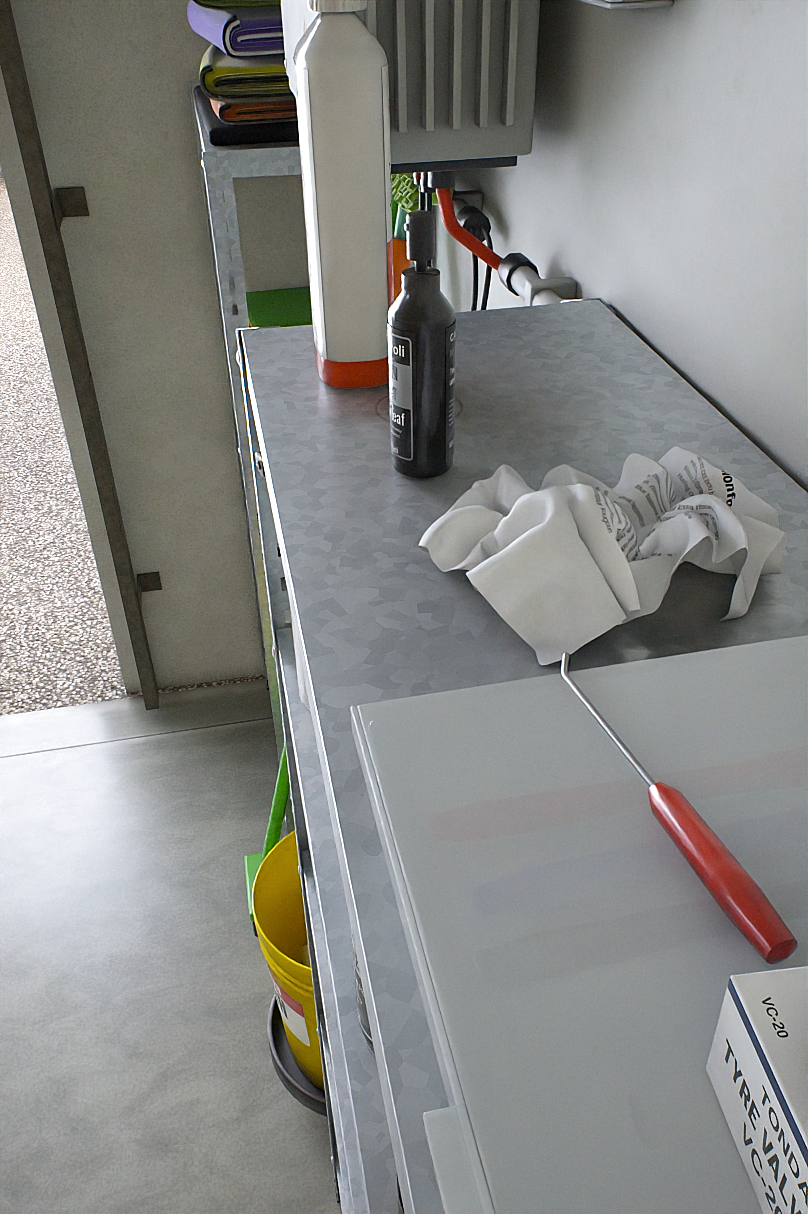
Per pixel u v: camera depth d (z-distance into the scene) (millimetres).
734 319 653
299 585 511
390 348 562
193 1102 1710
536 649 463
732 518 462
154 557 2367
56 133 1837
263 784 2305
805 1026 222
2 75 1772
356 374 697
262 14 1328
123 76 1808
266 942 1450
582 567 461
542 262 1007
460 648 467
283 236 2015
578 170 883
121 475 2234
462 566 502
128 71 1805
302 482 600
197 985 1889
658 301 759
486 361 747
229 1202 1582
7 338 4607
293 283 2071
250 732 2447
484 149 885
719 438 638
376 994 323
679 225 712
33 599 2920
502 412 675
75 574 3023
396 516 566
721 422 657
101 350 2070
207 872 2103
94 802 2269
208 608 2477
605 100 809
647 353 754
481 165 911
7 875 2106
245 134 1359
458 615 488
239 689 2579
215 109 1364
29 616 2852
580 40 844
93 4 1741
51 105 1811
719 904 290
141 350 2086
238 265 1424
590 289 890
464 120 869
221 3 1261
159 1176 1615
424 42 819
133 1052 1784
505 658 461
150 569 2383
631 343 770
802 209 566
